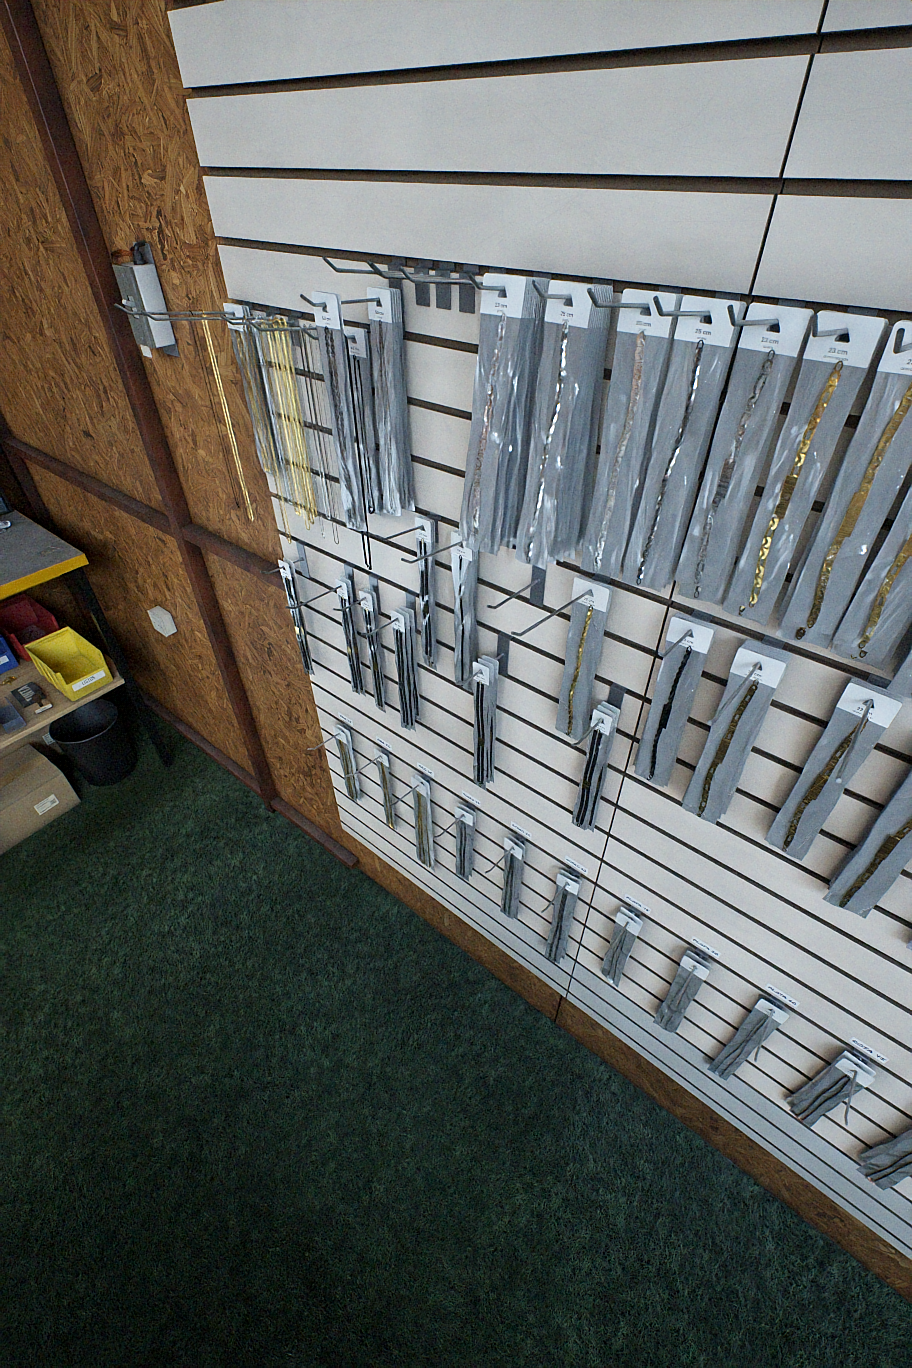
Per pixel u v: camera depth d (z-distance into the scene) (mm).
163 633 1994
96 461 1723
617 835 1049
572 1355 1247
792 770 763
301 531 1180
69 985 1804
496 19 553
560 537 729
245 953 1873
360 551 1093
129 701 2727
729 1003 1095
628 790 973
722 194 516
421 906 1910
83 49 945
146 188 1017
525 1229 1394
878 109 437
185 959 1862
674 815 936
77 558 1818
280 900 2003
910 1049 885
